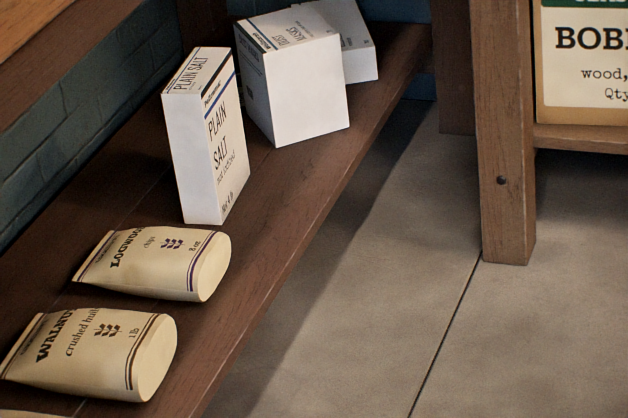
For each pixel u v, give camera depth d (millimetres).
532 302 2080
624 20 2017
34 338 1703
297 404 1934
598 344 1972
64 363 1642
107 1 1220
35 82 1120
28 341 1713
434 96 2684
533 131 2131
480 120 2048
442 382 1940
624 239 2197
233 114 2021
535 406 1871
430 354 1999
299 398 1945
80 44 1183
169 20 2622
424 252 2232
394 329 2061
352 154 2131
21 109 1104
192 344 1750
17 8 986
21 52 1095
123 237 1888
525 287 2115
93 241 1994
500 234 2146
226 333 1763
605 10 2017
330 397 1939
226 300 1827
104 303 1852
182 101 1891
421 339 2032
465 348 2001
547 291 2099
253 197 2052
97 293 1875
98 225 2031
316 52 2121
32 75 1114
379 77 2354
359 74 2336
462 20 2421
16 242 2015
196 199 1977
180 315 1809
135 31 2496
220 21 2643
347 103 2283
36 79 1121
